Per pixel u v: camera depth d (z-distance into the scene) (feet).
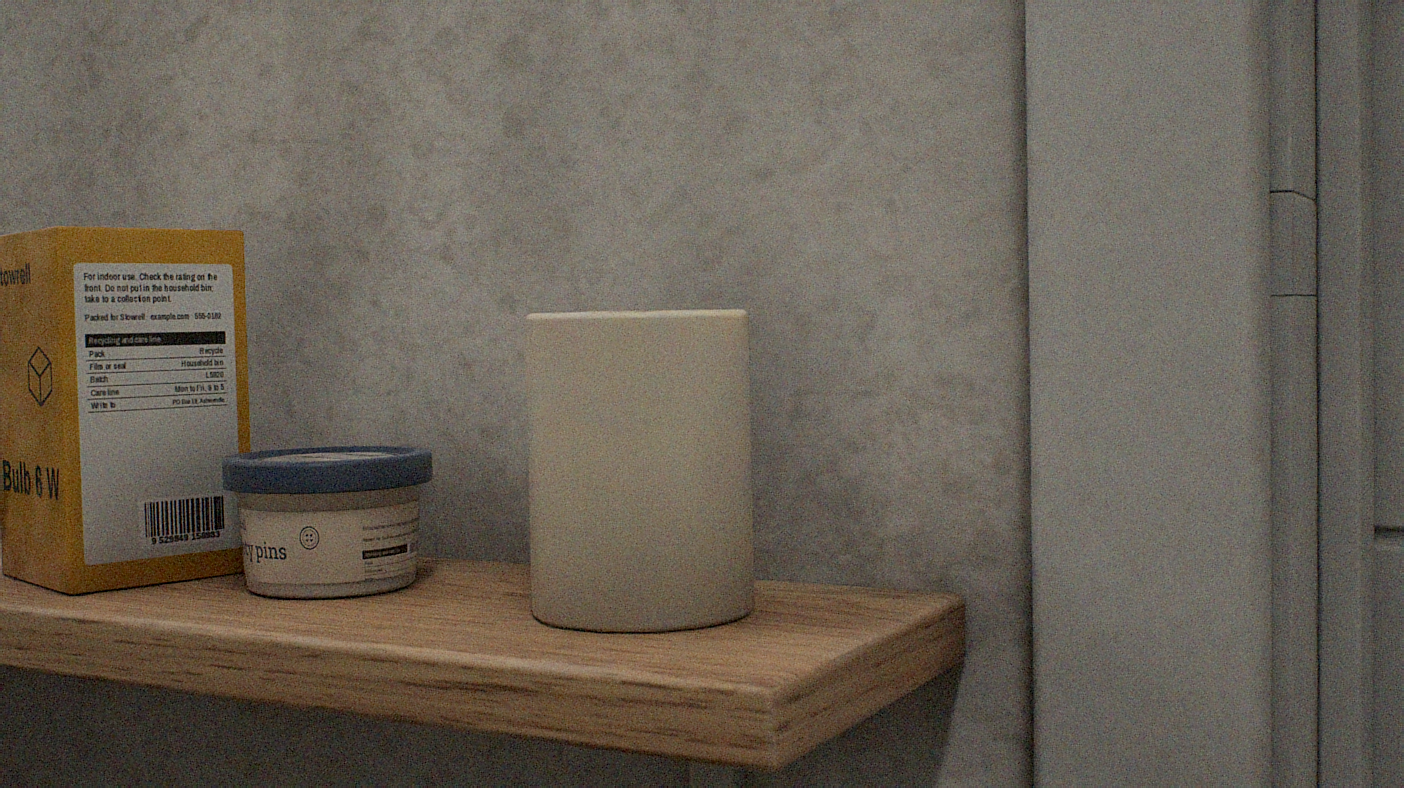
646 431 1.289
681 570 1.300
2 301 1.638
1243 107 1.269
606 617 1.299
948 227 1.456
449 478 1.745
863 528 1.510
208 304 1.623
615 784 1.660
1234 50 1.270
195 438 1.615
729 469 1.328
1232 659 1.294
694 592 1.306
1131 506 1.328
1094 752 1.353
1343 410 1.434
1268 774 1.314
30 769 2.109
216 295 1.628
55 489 1.548
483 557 1.728
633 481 1.290
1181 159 1.295
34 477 1.589
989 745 1.460
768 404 1.553
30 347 1.581
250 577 1.515
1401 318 1.509
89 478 1.542
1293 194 1.316
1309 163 1.400
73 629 1.448
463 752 1.754
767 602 1.430
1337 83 1.423
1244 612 1.288
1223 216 1.281
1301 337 1.357
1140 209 1.313
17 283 1.601
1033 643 1.379
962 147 1.445
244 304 1.649
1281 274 1.317
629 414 1.288
